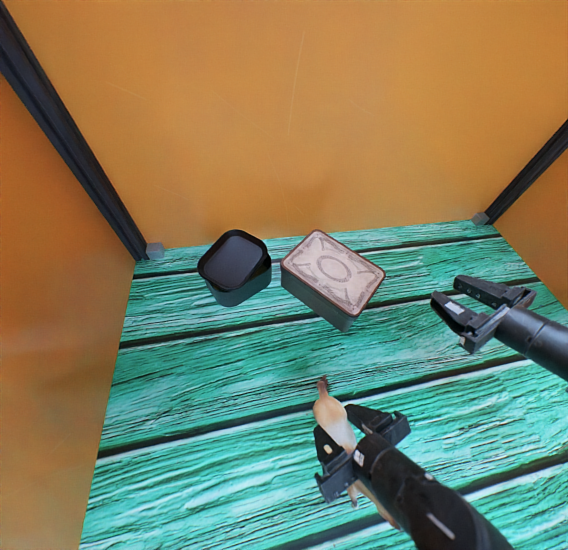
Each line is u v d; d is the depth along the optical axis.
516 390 0.641
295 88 0.515
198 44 0.431
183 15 0.401
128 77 0.447
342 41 0.469
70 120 0.471
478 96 0.608
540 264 0.856
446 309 0.381
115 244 0.658
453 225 0.985
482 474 0.534
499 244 0.945
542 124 0.713
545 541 0.482
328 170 0.690
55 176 0.471
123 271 0.683
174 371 0.598
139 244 0.713
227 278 0.668
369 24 0.457
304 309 0.721
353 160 0.681
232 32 0.428
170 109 0.500
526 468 0.547
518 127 0.705
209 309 0.696
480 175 0.826
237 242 0.734
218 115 0.526
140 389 0.570
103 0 0.372
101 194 0.570
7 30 0.355
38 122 0.440
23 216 0.393
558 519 0.502
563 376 0.297
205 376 0.598
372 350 0.669
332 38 0.462
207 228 0.769
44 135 0.455
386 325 0.714
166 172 0.601
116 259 0.654
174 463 0.501
